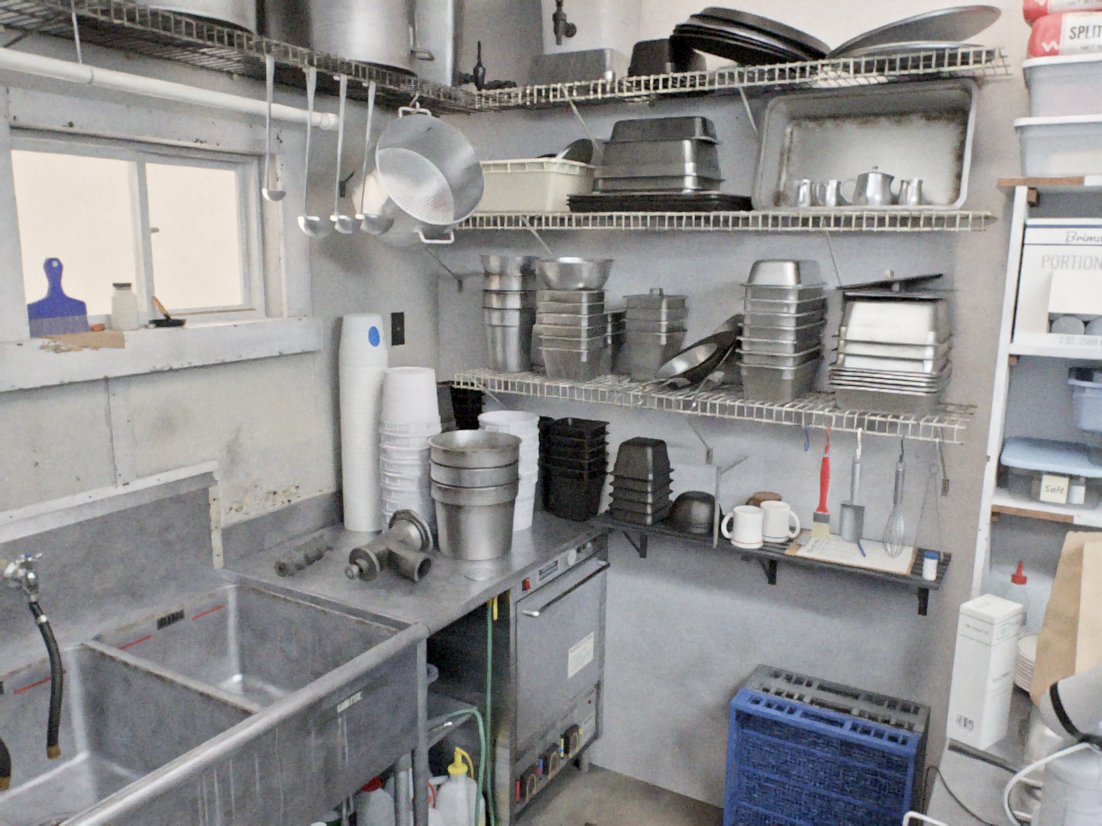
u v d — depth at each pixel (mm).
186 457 2308
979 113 2212
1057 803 1399
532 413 2814
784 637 2703
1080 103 1849
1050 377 2218
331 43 2129
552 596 2657
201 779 1570
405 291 3005
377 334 2650
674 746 2965
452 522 2477
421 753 2167
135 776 1961
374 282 2865
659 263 2715
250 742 1615
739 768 2635
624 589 2966
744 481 2688
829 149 2386
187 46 2035
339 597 2221
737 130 2528
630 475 2619
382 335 2674
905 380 2102
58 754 1864
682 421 2760
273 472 2576
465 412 3033
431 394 2585
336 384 2764
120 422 2125
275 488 2590
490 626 2448
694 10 2535
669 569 2867
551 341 2587
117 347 2045
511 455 2472
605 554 2954
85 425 2055
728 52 2443
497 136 2934
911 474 2436
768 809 2607
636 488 2616
